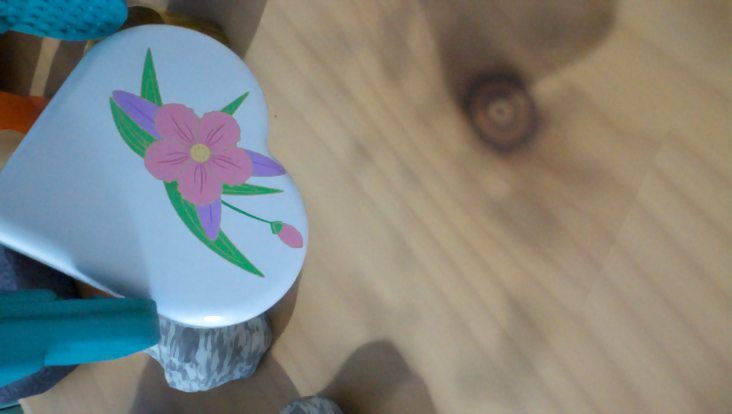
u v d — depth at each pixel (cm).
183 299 17.8
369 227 28.0
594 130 22.8
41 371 36.9
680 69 21.3
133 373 37.0
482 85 25.1
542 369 24.0
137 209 17.9
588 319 23.1
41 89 41.3
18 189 17.2
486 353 25.2
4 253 38.0
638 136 22.1
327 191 29.2
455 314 25.9
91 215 17.5
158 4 35.2
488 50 24.9
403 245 27.1
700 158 21.1
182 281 17.9
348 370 28.8
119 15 19.3
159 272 17.7
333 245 29.1
